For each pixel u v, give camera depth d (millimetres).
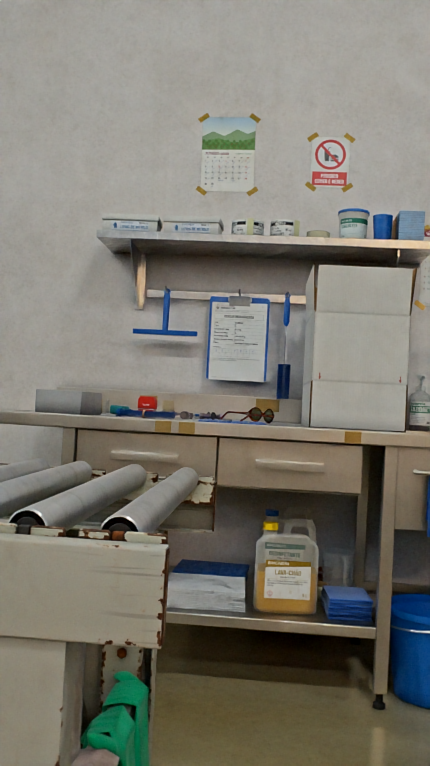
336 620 2175
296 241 2585
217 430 2149
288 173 2870
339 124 2862
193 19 2925
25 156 2956
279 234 2622
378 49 2862
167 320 2801
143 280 2891
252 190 2876
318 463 2140
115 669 1210
